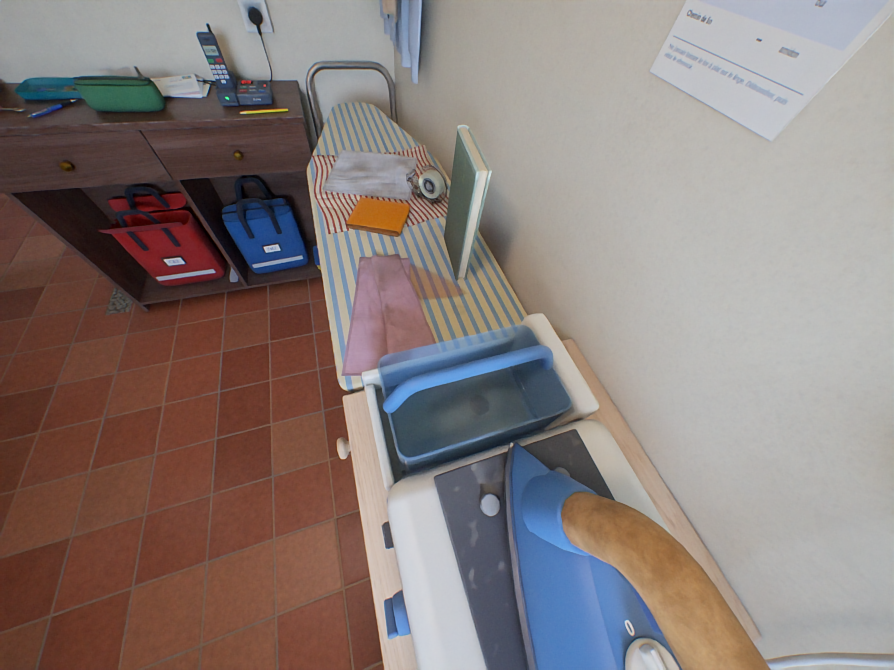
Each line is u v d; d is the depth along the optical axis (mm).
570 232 477
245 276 1538
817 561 270
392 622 239
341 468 1176
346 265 569
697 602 119
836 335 231
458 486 262
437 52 808
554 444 289
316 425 1257
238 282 1549
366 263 574
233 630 909
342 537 1057
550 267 543
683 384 354
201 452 1165
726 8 250
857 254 214
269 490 1115
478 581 228
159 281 1454
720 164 277
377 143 829
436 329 507
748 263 273
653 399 397
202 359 1373
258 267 1543
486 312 536
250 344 1435
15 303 1446
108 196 1288
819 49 210
